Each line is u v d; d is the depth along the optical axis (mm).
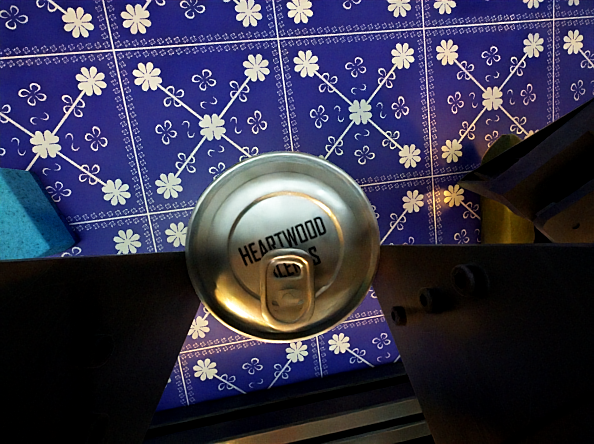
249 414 198
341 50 190
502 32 202
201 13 176
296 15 183
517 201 126
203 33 177
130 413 54
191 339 202
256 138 190
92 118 176
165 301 70
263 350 211
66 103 173
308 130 194
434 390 56
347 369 222
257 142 190
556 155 115
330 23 186
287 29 183
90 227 184
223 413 196
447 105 204
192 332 202
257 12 180
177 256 78
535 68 209
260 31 182
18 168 174
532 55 207
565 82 213
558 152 115
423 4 192
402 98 199
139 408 57
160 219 189
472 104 206
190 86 181
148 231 189
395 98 198
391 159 204
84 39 170
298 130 193
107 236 186
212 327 203
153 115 180
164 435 182
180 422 192
